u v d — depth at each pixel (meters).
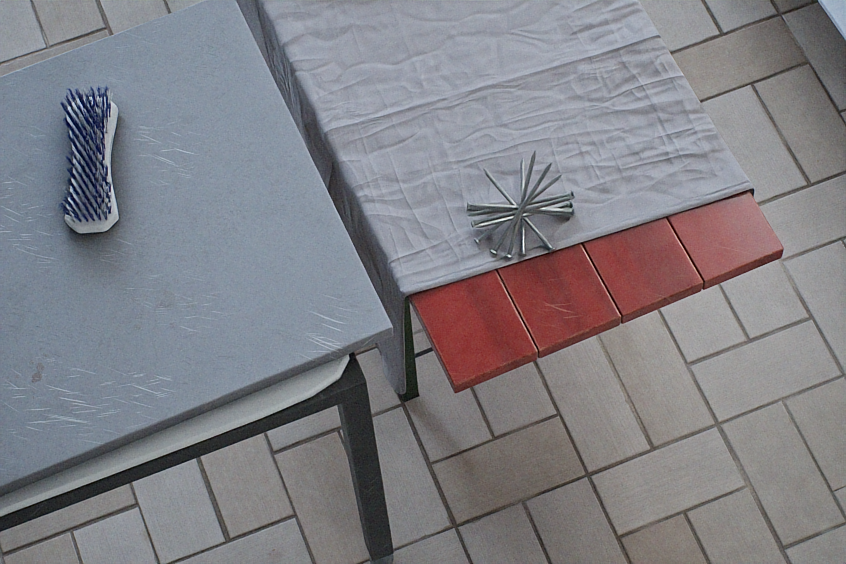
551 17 2.696
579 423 3.230
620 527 3.138
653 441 3.209
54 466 2.365
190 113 2.606
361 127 2.617
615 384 3.262
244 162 2.565
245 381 2.408
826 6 3.349
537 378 3.273
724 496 3.159
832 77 3.548
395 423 3.242
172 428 2.411
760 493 3.158
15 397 2.409
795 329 3.301
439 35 2.688
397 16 2.706
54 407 2.400
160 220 2.526
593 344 3.300
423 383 3.276
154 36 2.671
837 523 3.128
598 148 2.588
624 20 2.686
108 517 3.180
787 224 3.401
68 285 2.484
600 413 3.237
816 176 3.447
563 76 2.647
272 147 2.575
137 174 2.562
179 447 2.406
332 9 2.716
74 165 2.541
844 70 3.555
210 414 2.418
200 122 2.599
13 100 2.627
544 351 2.456
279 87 2.920
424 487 3.184
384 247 2.524
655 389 3.255
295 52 2.677
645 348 3.293
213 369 2.418
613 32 2.678
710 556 3.108
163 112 2.609
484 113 2.622
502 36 2.683
